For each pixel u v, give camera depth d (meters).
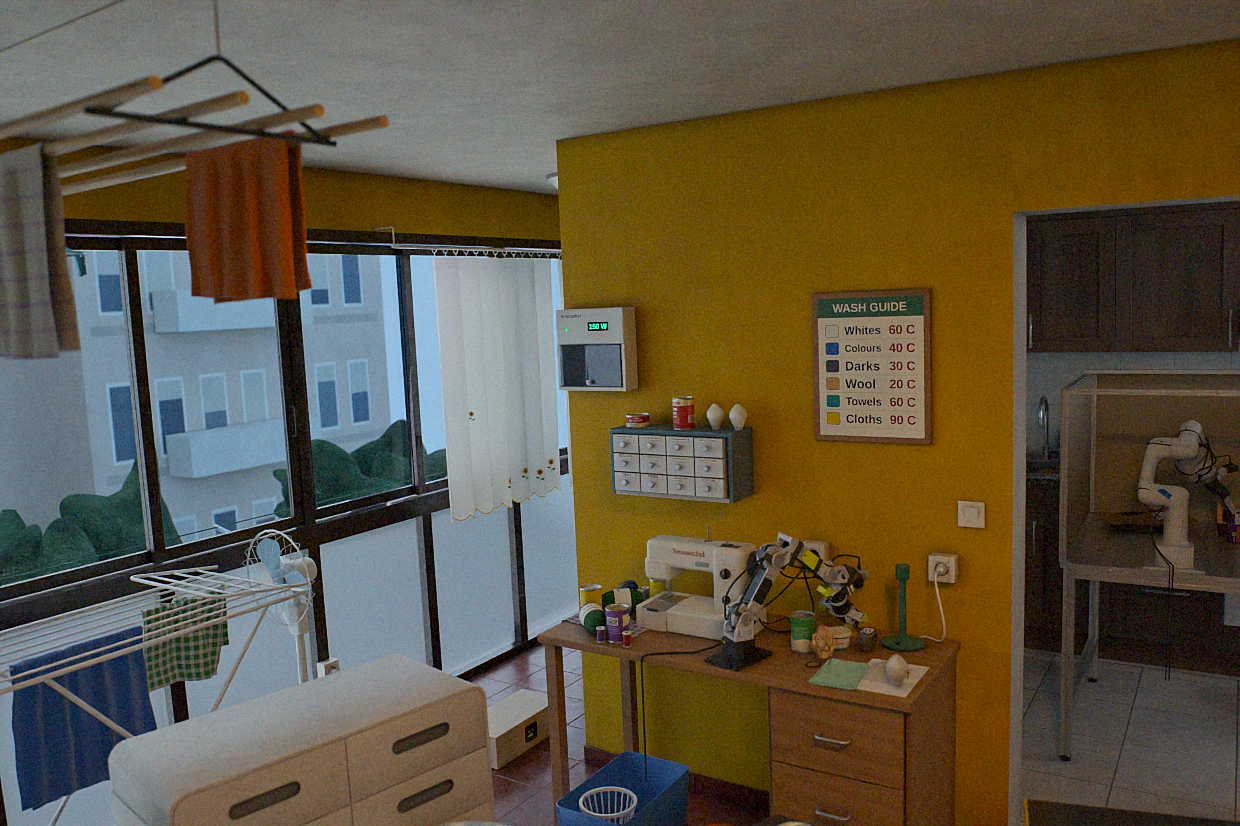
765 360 3.252
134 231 3.332
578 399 3.694
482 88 2.695
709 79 2.708
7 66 2.186
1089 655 4.177
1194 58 2.475
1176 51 2.495
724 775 3.538
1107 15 2.185
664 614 3.156
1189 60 2.482
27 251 1.773
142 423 3.389
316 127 3.129
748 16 2.111
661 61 2.481
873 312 3.017
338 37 2.124
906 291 2.953
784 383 3.224
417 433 4.535
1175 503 3.443
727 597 3.049
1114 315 4.626
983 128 2.785
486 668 4.950
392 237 4.354
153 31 1.998
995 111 2.761
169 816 1.932
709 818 3.422
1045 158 2.704
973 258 2.846
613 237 3.521
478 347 4.649
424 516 4.565
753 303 3.251
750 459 3.303
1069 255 4.711
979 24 2.235
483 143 3.595
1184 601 4.389
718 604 3.081
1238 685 4.289
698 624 3.089
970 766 3.031
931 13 2.134
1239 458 4.039
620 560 3.677
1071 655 3.641
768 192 3.173
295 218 1.819
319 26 2.035
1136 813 2.150
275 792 2.110
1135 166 2.583
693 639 3.082
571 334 3.569
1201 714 4.021
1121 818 2.134
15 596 3.067
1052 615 4.712
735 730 3.490
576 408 3.704
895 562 3.089
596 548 3.732
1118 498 4.316
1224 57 2.438
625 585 3.511
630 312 3.477
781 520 3.291
